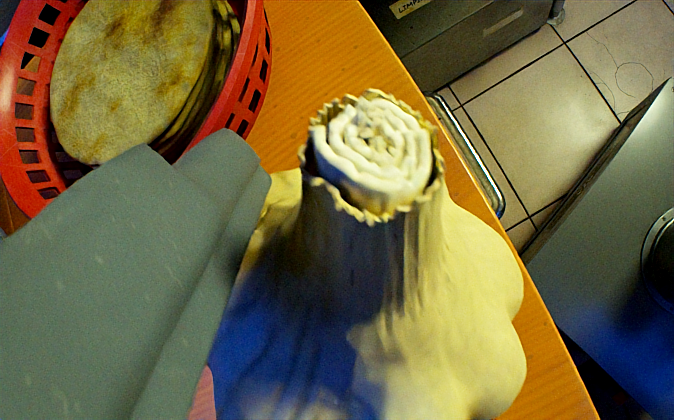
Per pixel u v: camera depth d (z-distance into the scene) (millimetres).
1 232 259
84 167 248
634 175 651
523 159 996
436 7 761
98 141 201
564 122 968
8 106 222
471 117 1047
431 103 332
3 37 317
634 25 915
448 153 187
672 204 623
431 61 881
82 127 207
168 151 207
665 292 595
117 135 197
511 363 53
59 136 213
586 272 668
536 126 991
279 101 217
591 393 887
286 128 214
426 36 764
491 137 1027
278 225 53
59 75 221
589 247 670
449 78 1017
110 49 207
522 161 997
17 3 320
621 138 745
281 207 58
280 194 63
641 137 650
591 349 651
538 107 992
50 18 328
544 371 164
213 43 190
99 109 204
